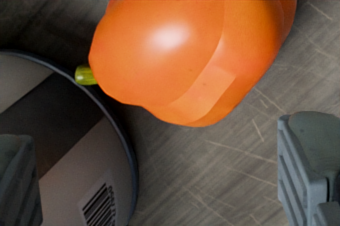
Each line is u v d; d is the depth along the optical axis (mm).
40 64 370
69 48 370
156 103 285
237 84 277
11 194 123
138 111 374
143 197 394
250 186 373
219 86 276
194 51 267
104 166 358
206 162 375
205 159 374
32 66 365
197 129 369
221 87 277
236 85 278
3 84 346
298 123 143
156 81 274
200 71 273
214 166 374
